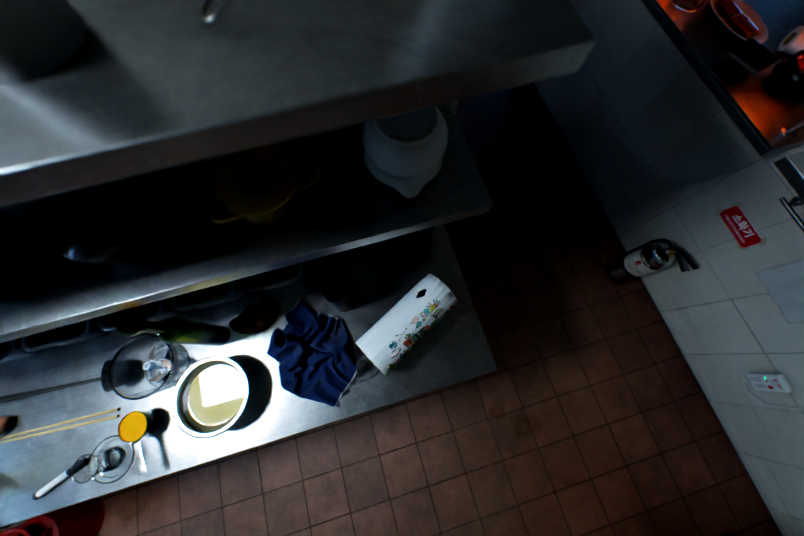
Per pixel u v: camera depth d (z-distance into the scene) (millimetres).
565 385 1659
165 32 278
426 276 870
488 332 1743
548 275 1847
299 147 610
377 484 1517
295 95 256
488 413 1616
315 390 846
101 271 530
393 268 972
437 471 1534
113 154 246
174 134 245
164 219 561
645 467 1543
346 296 790
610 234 1930
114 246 476
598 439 1580
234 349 895
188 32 278
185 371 812
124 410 844
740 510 1489
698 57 1146
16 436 824
